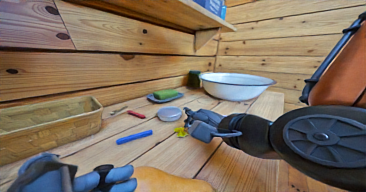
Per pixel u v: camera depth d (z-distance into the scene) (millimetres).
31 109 247
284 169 795
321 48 549
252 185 160
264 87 415
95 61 336
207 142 87
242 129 128
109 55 356
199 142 239
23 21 226
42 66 265
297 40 586
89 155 203
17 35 227
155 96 457
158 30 447
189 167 184
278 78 700
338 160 62
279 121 99
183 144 233
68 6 261
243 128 128
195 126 94
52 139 205
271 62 688
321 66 115
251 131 119
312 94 101
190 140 244
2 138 157
